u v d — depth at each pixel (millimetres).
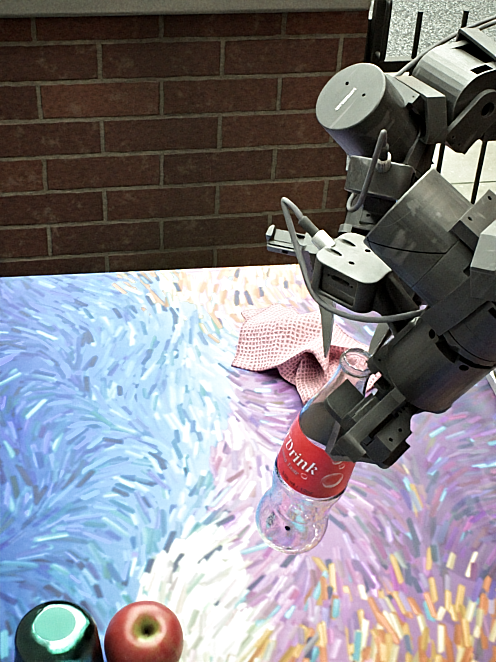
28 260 2127
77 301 1381
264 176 2114
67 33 1866
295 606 999
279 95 2015
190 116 2006
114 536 1058
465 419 1229
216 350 1311
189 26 1900
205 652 953
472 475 1154
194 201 2118
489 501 1124
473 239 602
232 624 979
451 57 855
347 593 1015
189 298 1399
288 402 1238
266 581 1022
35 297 1383
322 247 698
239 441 1180
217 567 1033
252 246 2209
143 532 1065
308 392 1227
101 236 2126
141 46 1906
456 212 617
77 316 1354
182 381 1259
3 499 1092
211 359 1296
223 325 1354
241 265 2233
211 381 1262
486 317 616
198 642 961
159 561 1035
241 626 978
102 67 1915
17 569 1019
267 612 992
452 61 851
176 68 1943
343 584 1024
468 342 633
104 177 2048
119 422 1195
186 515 1086
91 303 1378
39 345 1302
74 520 1073
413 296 819
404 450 692
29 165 2003
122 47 1900
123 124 1990
